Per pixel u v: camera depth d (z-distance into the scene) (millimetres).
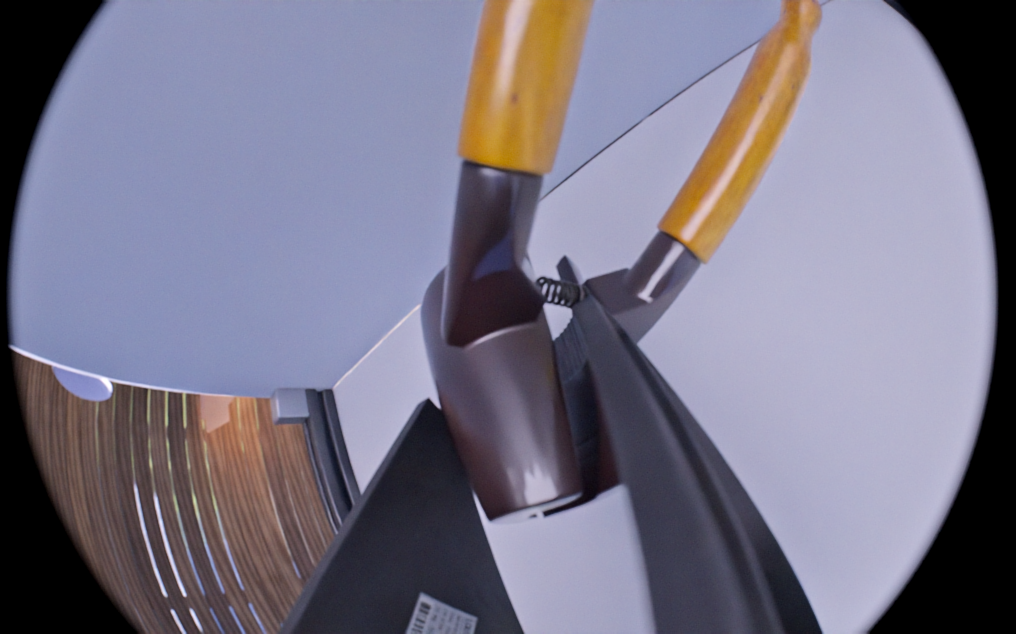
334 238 153
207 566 550
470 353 56
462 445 51
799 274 105
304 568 1064
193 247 99
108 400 520
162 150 55
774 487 88
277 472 1410
